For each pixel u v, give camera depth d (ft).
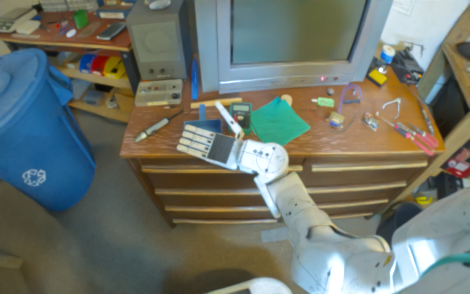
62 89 3.695
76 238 4.474
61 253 4.248
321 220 1.552
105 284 4.019
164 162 2.852
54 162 3.852
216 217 4.382
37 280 3.860
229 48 2.478
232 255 4.486
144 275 4.201
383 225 4.360
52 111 3.525
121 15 3.680
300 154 2.614
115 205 4.947
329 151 2.624
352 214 4.483
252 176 3.148
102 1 4.146
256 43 2.516
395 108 3.012
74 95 6.036
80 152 4.652
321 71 2.896
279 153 1.999
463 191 0.580
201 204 3.880
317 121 2.844
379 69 3.409
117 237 4.575
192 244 4.584
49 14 4.331
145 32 2.598
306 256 1.264
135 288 4.043
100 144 5.772
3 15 4.088
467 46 2.708
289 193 1.890
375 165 2.926
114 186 5.184
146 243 4.551
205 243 4.602
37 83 2.987
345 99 3.053
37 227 4.492
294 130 2.747
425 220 0.557
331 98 3.052
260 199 3.747
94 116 6.258
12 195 4.859
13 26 3.952
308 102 3.001
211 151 2.284
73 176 4.469
